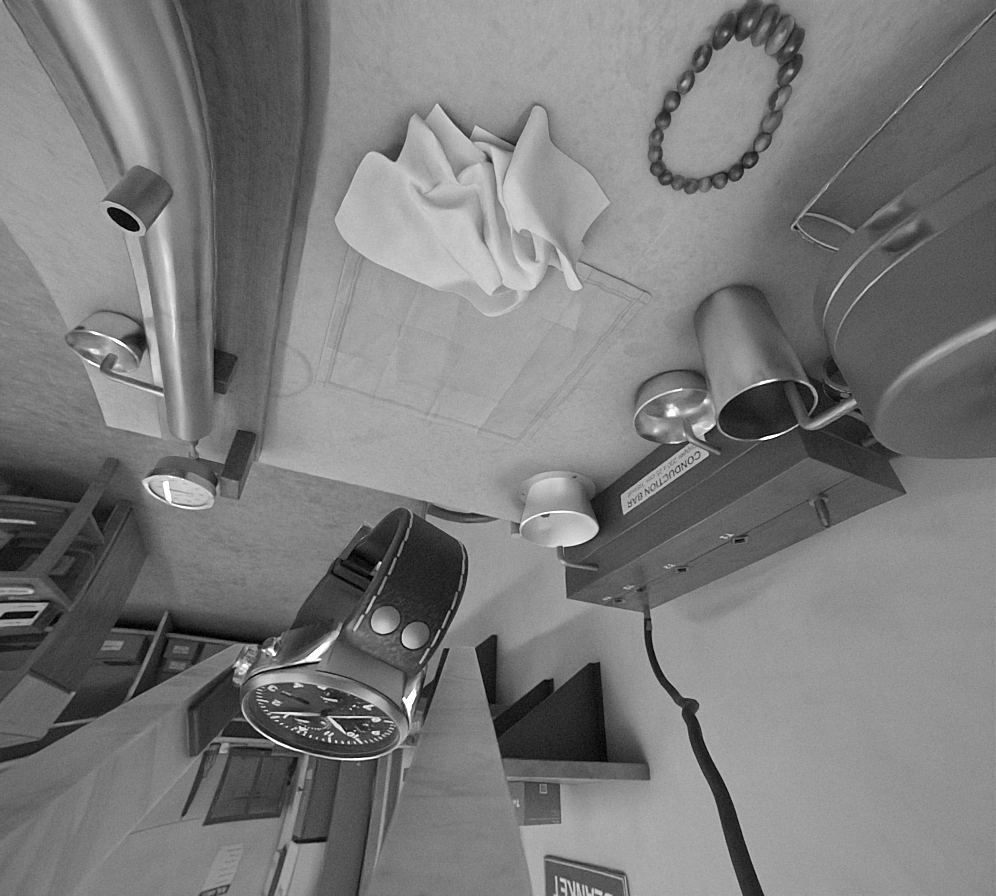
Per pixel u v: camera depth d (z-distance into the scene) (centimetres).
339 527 236.8
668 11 23.2
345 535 243.7
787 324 37.0
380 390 43.8
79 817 9.3
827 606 47.1
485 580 128.3
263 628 381.0
